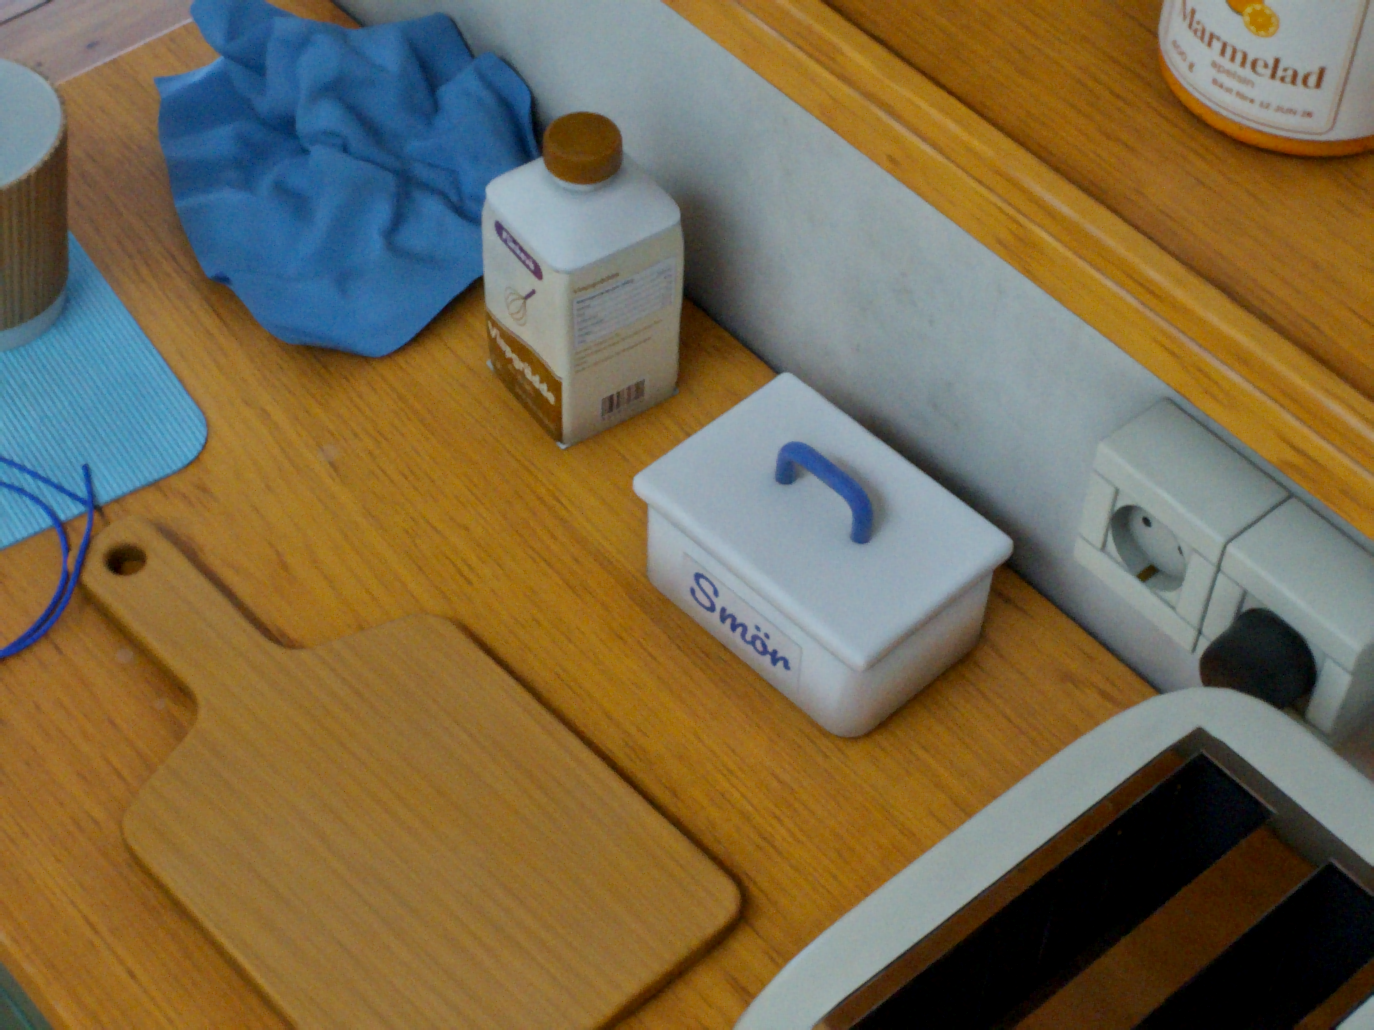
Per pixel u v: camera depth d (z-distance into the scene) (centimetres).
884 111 70.4
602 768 106.5
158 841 103.5
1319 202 68.5
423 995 99.4
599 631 112.9
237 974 101.3
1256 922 82.0
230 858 103.1
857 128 71.5
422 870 103.0
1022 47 72.3
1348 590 95.6
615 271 113.0
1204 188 68.7
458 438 119.9
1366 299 66.2
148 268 126.5
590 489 118.2
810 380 122.1
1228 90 68.4
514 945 100.9
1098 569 104.2
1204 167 69.3
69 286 125.2
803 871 105.2
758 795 107.6
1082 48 72.3
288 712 107.8
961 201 69.5
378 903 102.0
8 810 105.9
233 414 120.5
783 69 72.9
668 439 120.3
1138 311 66.0
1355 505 63.2
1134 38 72.7
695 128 118.9
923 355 113.7
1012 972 86.9
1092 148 69.6
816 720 109.4
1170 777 85.6
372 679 109.1
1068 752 86.1
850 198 112.0
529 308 115.2
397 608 113.3
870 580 106.4
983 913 81.8
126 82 135.4
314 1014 98.7
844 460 110.7
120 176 130.7
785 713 110.3
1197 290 64.5
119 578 112.1
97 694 109.8
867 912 81.9
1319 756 86.3
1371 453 61.8
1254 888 82.8
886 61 69.8
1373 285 66.5
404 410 121.0
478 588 114.2
